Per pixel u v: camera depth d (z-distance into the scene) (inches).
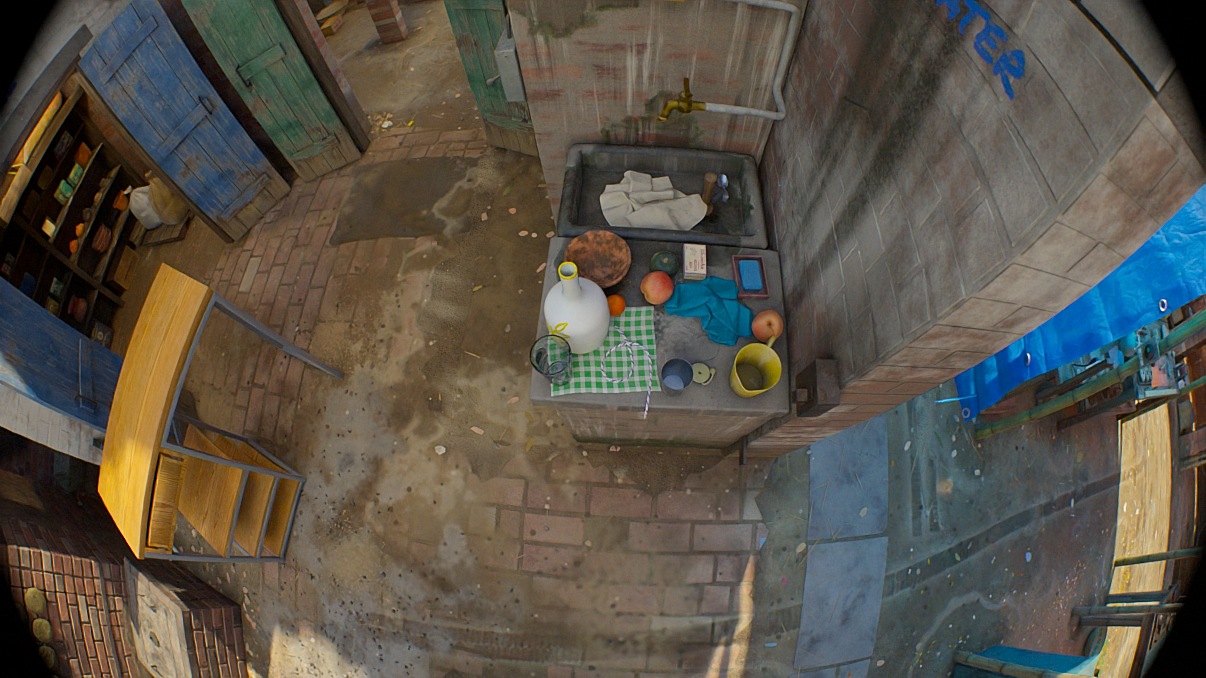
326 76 75.45
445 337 80.41
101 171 72.90
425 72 110.19
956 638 53.17
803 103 37.47
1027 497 61.12
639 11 36.00
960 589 57.20
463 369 78.20
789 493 68.09
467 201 90.81
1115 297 14.39
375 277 85.89
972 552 59.55
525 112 81.10
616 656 60.38
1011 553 57.41
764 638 59.57
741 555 65.27
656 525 67.90
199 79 53.64
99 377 43.83
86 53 20.68
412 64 112.73
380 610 63.36
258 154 81.53
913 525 63.60
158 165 59.27
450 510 69.78
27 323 22.75
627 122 51.30
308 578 64.98
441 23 121.33
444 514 69.56
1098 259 10.15
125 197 86.39
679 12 35.56
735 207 54.24
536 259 84.98
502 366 78.07
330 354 80.52
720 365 43.73
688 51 40.16
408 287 84.64
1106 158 5.84
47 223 46.67
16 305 19.63
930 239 19.33
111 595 36.88
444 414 75.48
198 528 50.23
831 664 56.19
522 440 73.51
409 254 87.22
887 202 23.93
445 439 74.04
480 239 87.25
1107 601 40.19
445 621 62.93
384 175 95.64
